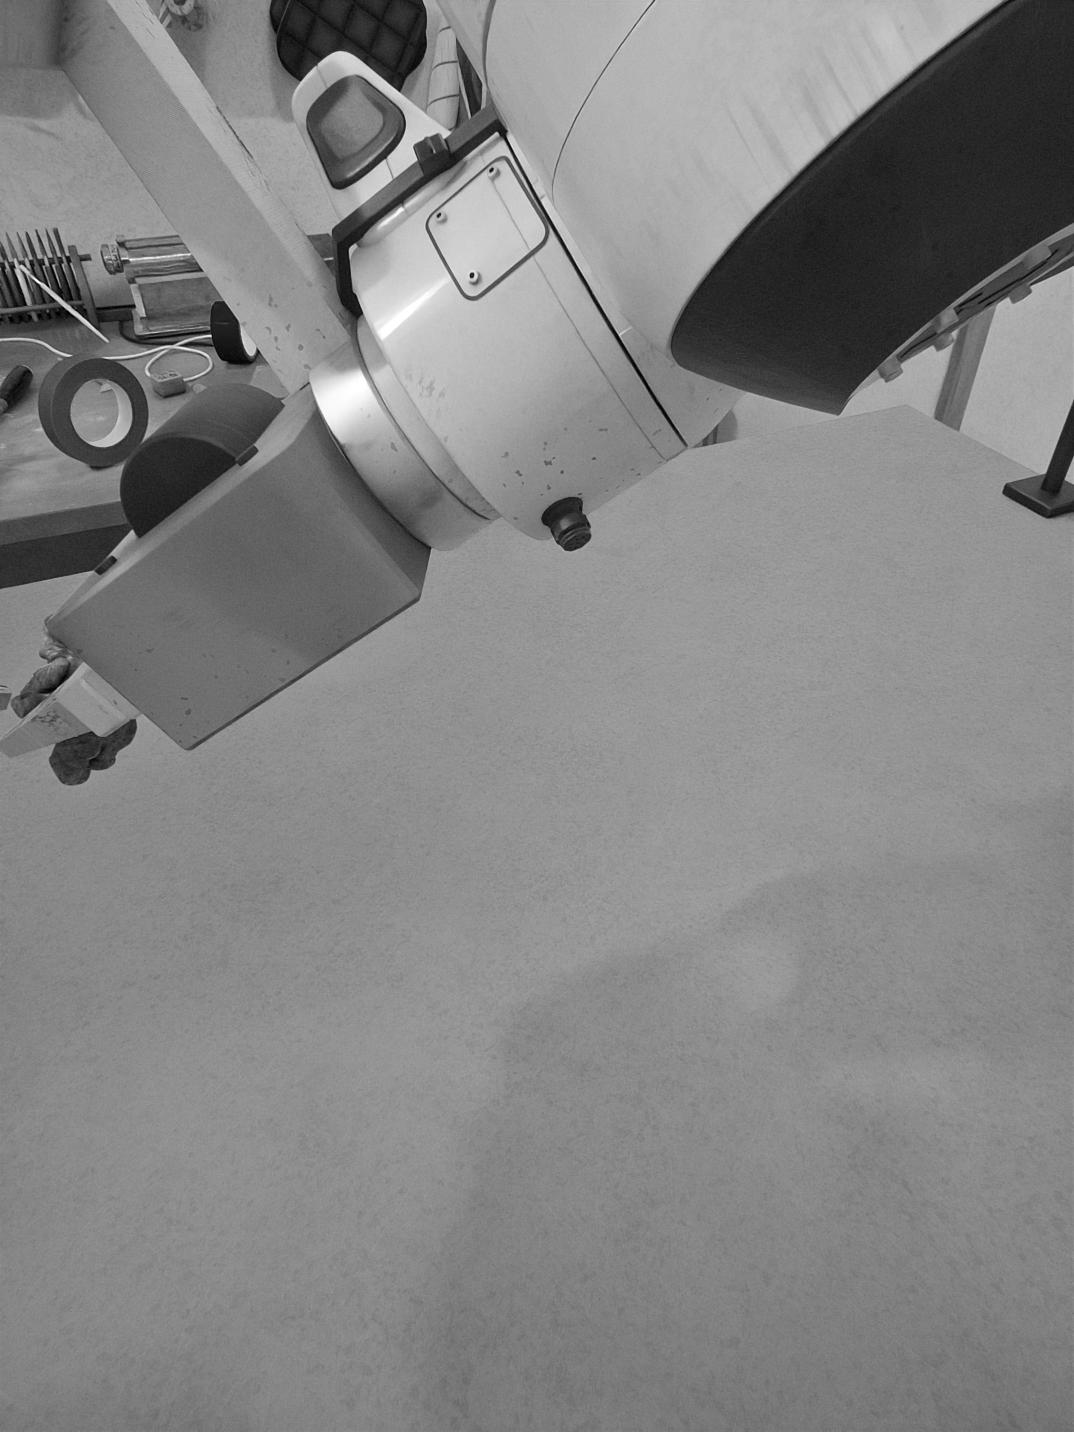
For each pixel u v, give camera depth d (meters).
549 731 0.677
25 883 0.575
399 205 0.214
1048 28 0.098
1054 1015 0.497
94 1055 0.486
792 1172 0.436
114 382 1.086
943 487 0.961
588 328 0.199
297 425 0.217
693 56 0.108
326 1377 0.377
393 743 0.669
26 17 0.180
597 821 0.608
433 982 0.516
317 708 0.700
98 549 1.843
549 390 0.206
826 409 0.158
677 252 0.123
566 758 0.655
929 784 0.631
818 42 0.101
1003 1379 0.375
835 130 0.104
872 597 0.807
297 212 1.613
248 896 0.564
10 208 1.470
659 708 0.695
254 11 1.432
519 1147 0.446
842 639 0.760
